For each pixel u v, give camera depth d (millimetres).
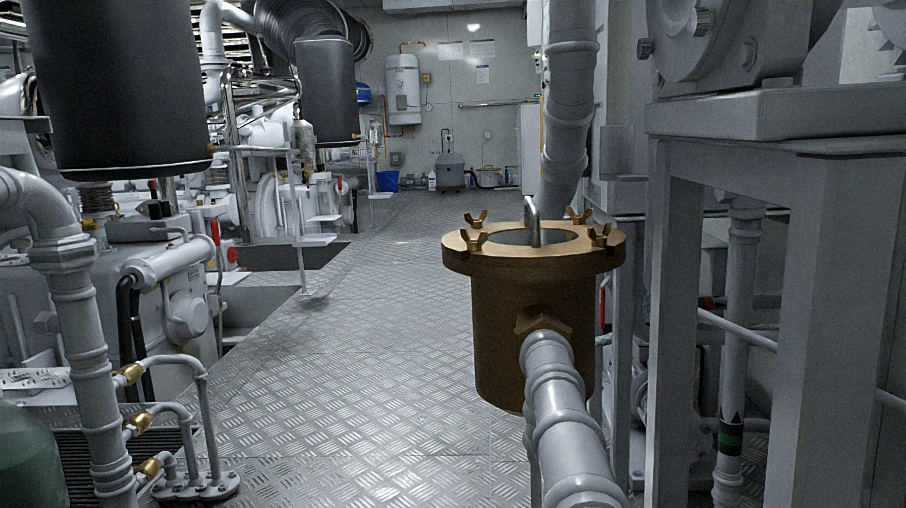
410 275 2985
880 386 1015
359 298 2623
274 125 4392
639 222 976
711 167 465
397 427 1474
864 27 1027
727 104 377
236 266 3094
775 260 1366
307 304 2572
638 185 919
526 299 541
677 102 476
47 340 2025
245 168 4737
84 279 964
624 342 980
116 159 1837
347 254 3569
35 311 2000
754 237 823
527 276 504
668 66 468
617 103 631
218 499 1223
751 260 834
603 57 929
